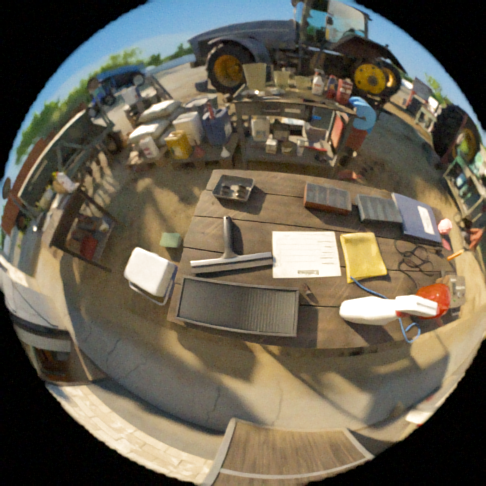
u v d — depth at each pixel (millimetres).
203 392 828
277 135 1585
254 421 692
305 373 862
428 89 1972
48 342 507
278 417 699
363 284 411
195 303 407
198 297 411
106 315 1102
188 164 1855
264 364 925
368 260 436
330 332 366
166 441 346
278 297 405
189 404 767
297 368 888
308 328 379
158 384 837
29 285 888
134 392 762
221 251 496
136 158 1933
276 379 864
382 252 447
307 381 829
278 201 563
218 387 851
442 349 581
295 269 453
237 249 495
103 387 583
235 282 451
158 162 1865
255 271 461
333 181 593
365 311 268
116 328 1049
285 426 645
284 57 2362
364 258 440
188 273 472
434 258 400
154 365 919
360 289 406
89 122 1488
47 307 852
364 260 438
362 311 274
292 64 2194
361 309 279
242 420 681
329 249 470
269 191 586
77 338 938
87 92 12728
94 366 816
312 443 402
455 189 1207
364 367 800
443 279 313
